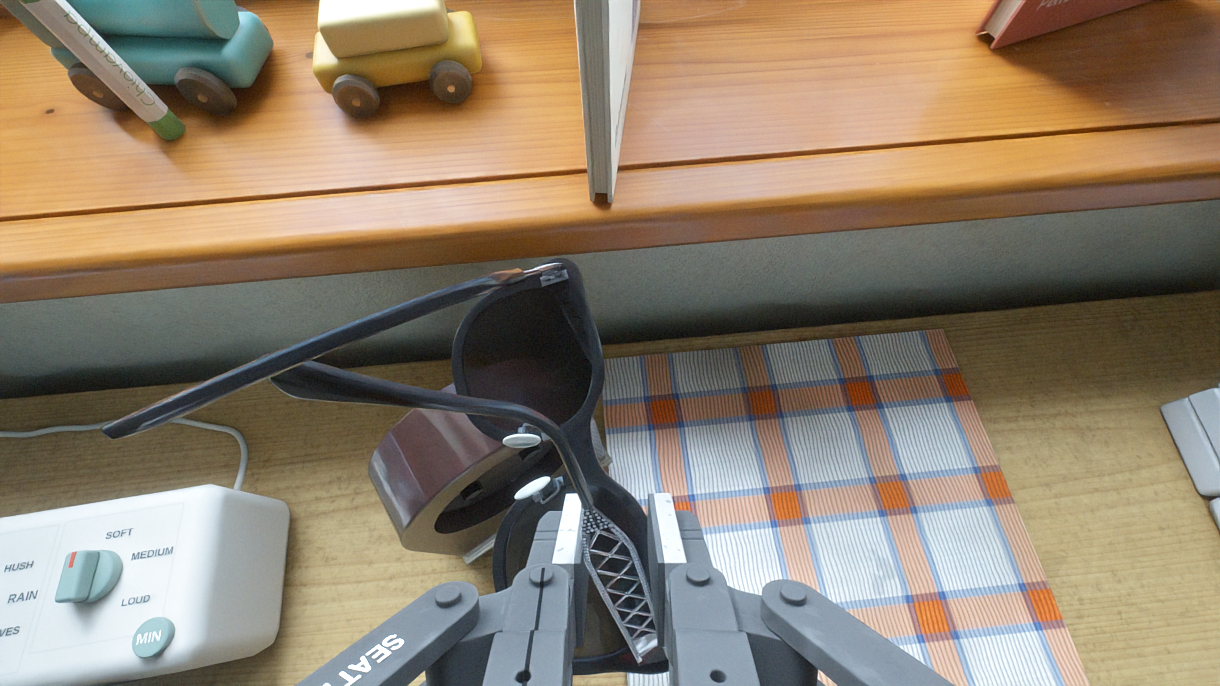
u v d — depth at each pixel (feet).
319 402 1.215
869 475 1.109
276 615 0.972
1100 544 1.052
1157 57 0.914
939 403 1.176
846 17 0.977
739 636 0.274
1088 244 1.201
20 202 0.814
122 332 1.165
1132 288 1.448
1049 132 0.844
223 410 1.211
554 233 0.796
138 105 0.804
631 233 0.812
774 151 0.832
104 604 0.793
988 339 1.256
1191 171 0.809
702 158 0.829
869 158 0.822
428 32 0.811
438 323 1.263
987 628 0.981
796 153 0.836
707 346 1.261
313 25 0.995
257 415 1.204
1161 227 1.161
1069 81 0.891
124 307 1.074
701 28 0.970
